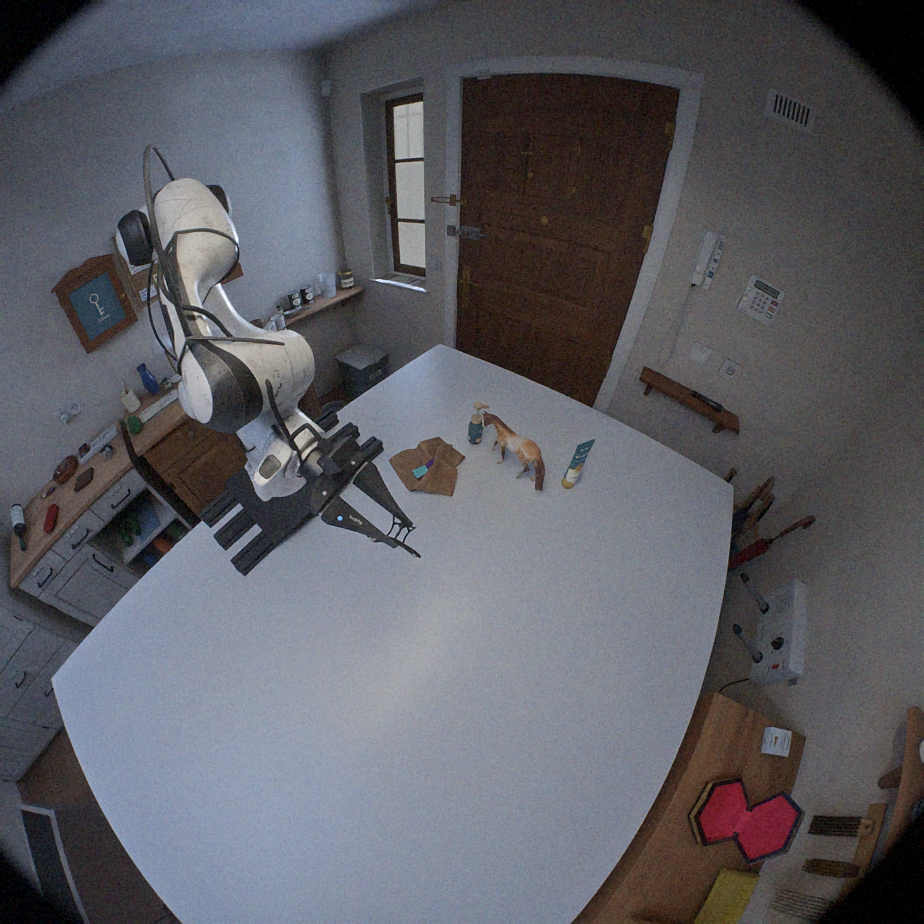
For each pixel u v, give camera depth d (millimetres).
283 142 1090
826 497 752
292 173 1259
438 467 832
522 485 864
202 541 727
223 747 419
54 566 742
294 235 1527
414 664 575
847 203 295
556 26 435
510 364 1744
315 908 218
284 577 683
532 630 619
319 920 198
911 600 225
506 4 415
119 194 651
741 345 894
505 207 1148
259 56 623
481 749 466
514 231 1216
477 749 466
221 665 533
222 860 248
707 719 463
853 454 639
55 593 753
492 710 515
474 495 843
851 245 367
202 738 420
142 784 306
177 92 514
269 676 535
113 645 501
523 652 589
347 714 503
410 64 775
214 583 656
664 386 1149
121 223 261
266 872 255
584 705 509
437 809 388
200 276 285
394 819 371
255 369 305
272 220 1362
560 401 1104
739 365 936
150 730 398
